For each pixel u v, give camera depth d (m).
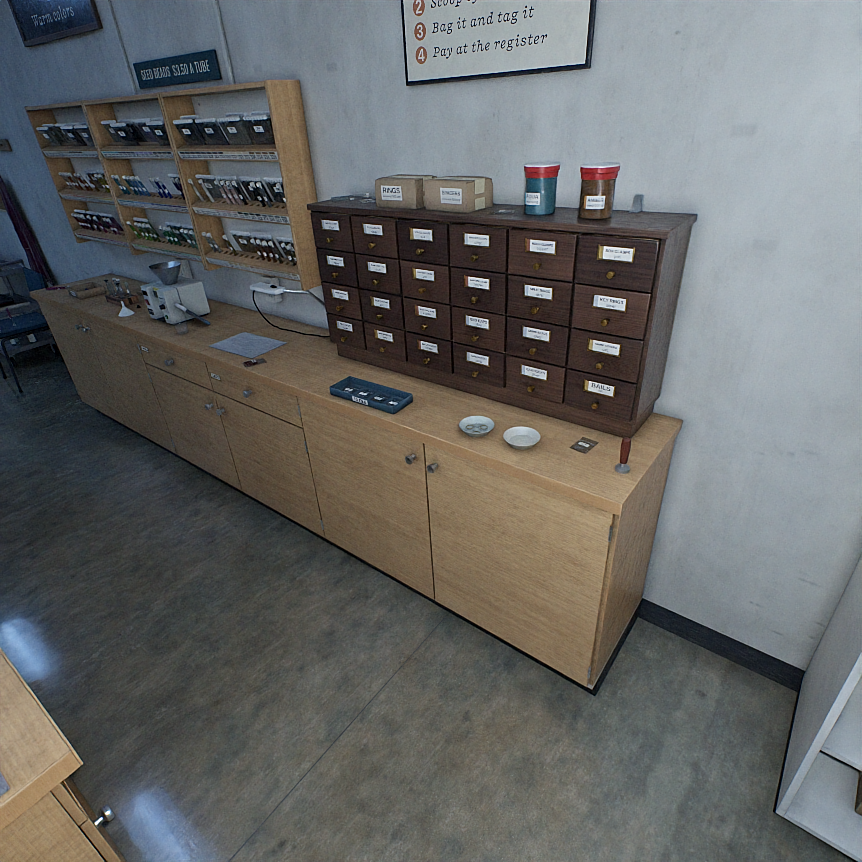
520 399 1.774
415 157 1.854
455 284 1.696
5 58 3.323
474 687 1.916
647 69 1.342
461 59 1.598
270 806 1.627
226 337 2.528
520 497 1.570
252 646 2.116
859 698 1.405
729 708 1.807
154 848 1.553
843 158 1.195
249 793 1.661
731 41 1.225
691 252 1.457
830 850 1.468
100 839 1.056
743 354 1.489
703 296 1.486
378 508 2.065
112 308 3.024
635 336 1.413
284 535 2.664
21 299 4.931
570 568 1.571
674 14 1.265
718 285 1.452
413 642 2.090
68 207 3.414
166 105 2.342
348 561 2.486
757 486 1.625
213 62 2.232
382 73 1.793
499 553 1.739
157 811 1.635
